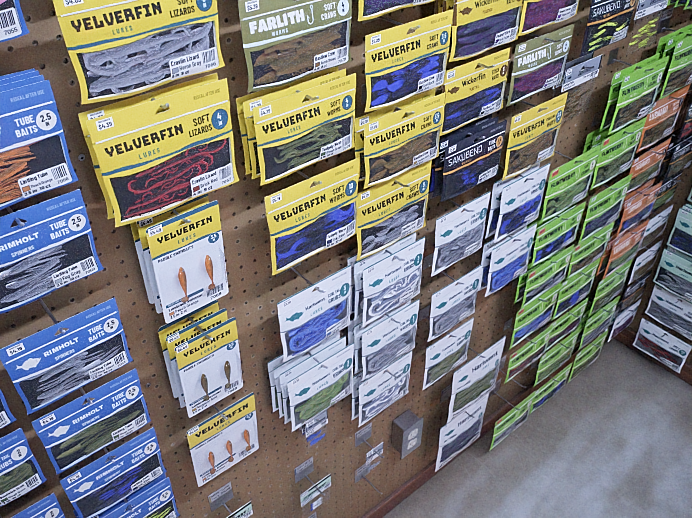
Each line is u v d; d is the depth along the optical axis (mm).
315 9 804
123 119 695
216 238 866
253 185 970
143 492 1017
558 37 1179
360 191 1135
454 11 957
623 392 2238
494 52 1190
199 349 945
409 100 1008
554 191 1418
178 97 725
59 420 837
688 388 2249
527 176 1318
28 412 800
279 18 777
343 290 1109
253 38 766
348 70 982
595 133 1525
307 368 1183
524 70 1151
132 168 723
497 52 1084
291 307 1045
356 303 1195
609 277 1950
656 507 1901
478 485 1961
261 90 849
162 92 733
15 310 816
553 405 2196
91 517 964
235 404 1060
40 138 645
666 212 2000
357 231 1047
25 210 682
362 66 996
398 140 996
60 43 697
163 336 955
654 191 1823
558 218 1506
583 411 2175
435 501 1921
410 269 1210
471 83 1074
